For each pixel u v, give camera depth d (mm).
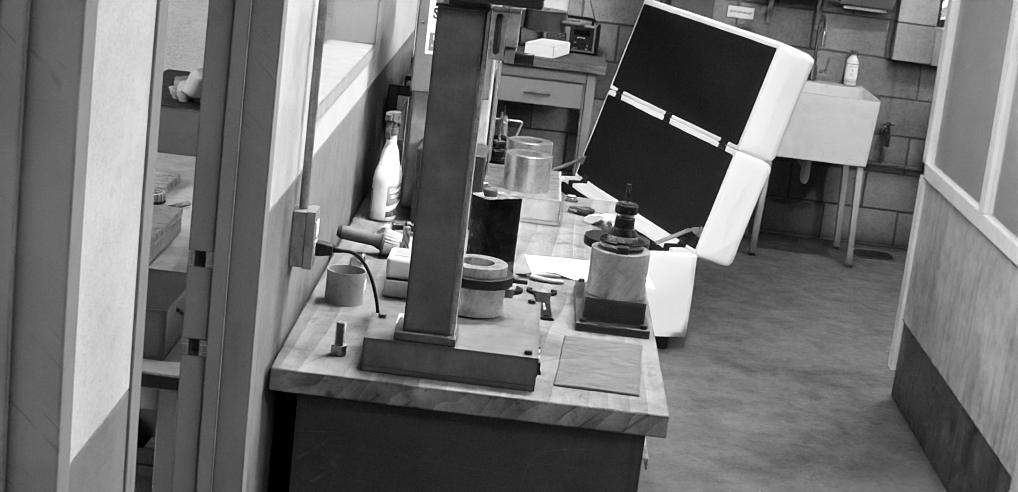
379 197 4590
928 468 5987
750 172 6955
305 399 3366
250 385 3114
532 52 8866
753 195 6993
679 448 5911
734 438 6078
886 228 9538
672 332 7040
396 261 3618
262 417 3356
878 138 9428
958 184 6642
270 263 3214
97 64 1757
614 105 8149
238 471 3150
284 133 3190
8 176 1695
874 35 9304
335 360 3393
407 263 3618
